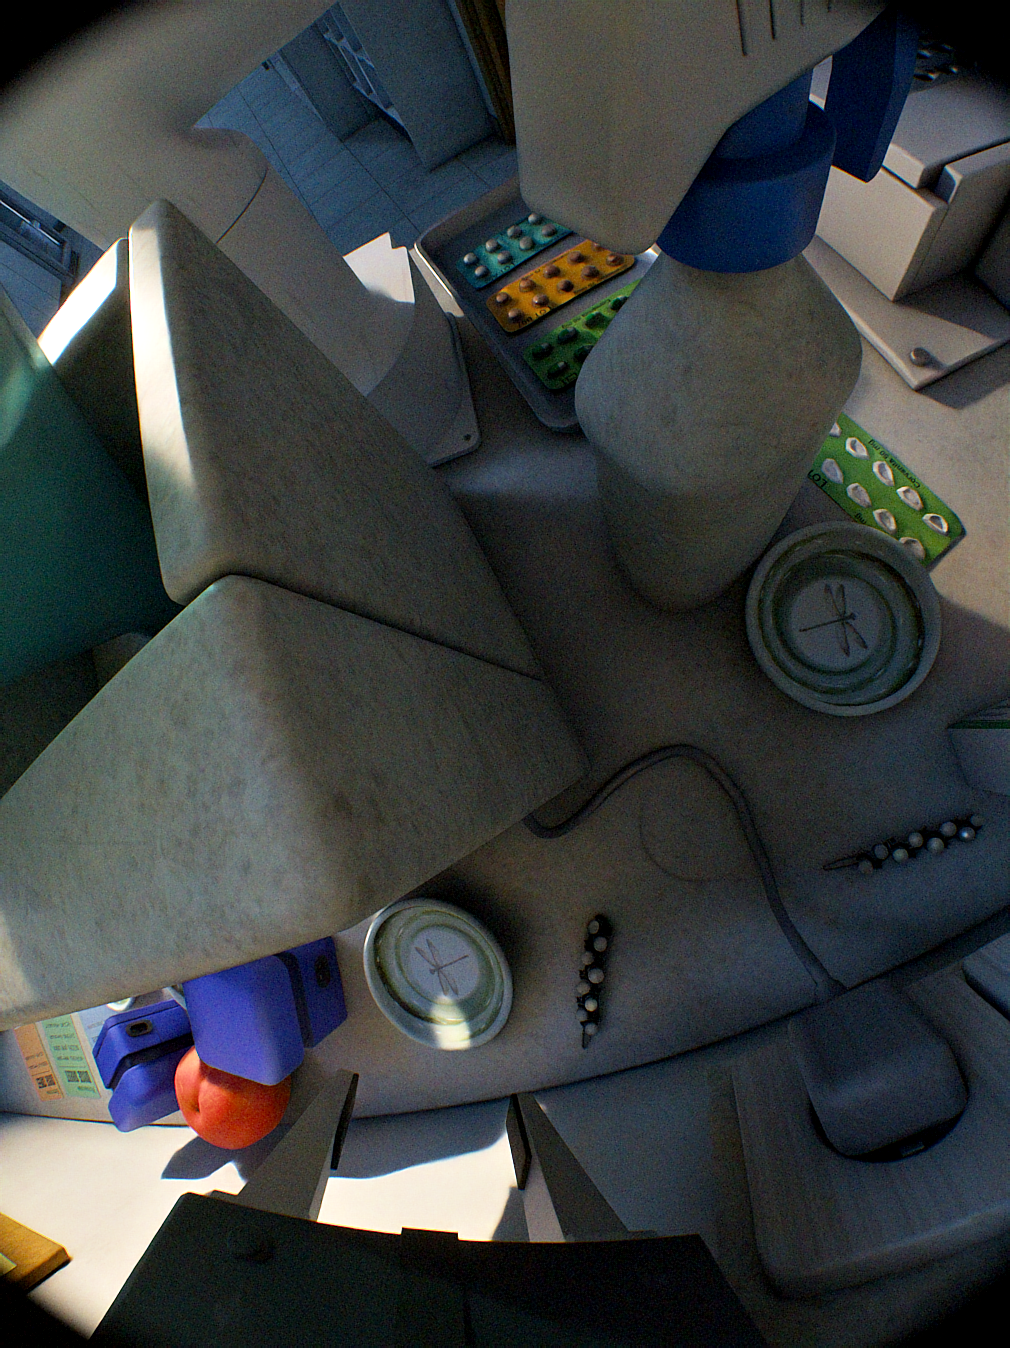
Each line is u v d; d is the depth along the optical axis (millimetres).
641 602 253
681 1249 60
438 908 250
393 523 142
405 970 267
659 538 155
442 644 137
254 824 55
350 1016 287
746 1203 89
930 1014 107
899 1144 80
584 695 259
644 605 253
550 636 268
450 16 1015
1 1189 253
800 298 80
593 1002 228
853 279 218
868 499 216
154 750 63
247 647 60
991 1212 50
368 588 101
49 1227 196
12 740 131
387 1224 171
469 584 196
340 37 1205
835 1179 77
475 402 299
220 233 144
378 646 92
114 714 67
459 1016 252
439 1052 265
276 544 75
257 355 105
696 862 232
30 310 2277
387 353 232
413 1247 56
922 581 189
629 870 242
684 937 229
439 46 1103
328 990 276
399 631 107
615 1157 171
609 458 125
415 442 283
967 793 191
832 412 104
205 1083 243
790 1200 78
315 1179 83
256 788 55
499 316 295
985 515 197
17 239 2217
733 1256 75
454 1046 239
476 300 305
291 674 63
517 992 254
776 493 132
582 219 54
